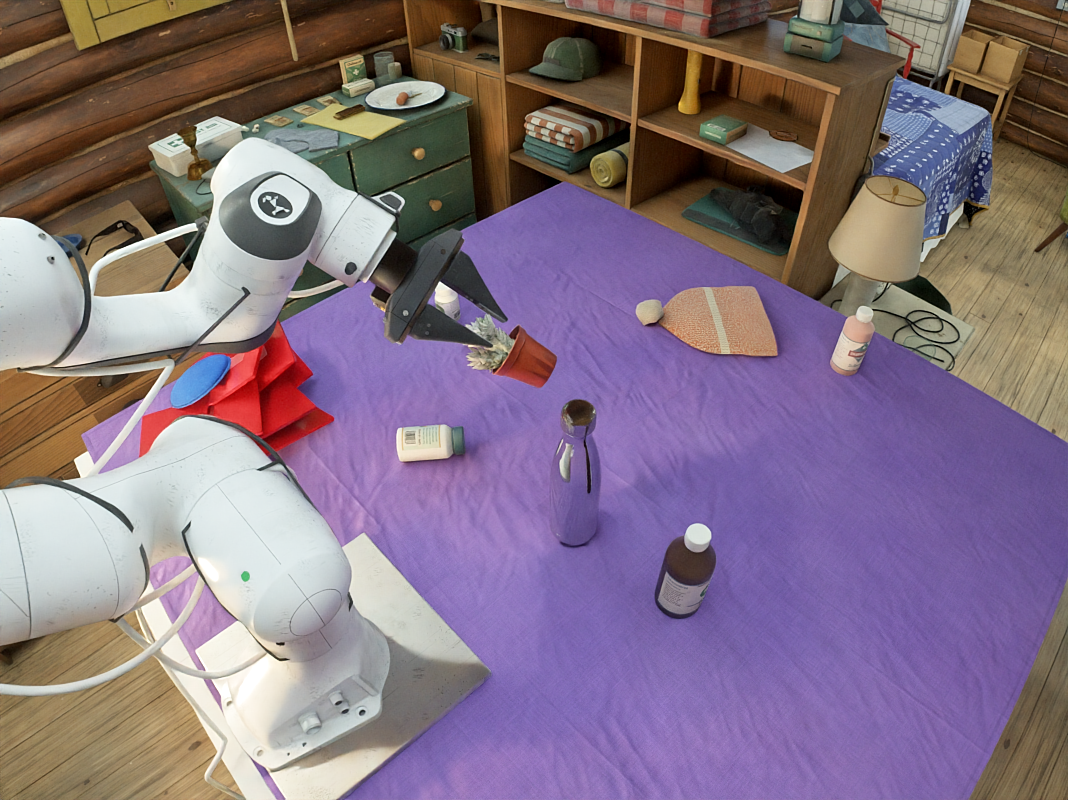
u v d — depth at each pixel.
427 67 2.097
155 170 1.687
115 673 0.447
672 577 0.767
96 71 1.523
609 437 1.058
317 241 0.619
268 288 0.567
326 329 1.286
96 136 1.621
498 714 0.751
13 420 1.315
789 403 1.096
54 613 0.381
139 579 0.432
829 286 1.754
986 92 3.949
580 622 0.833
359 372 1.191
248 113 1.896
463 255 0.691
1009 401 2.204
